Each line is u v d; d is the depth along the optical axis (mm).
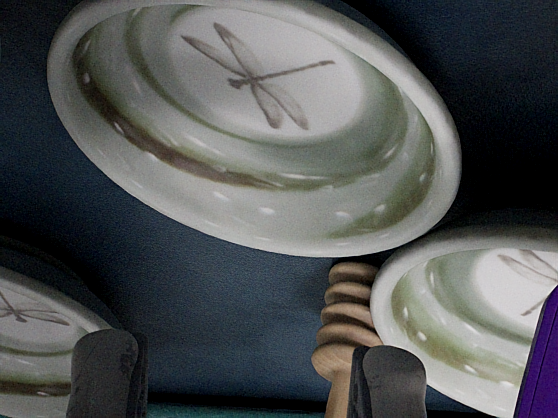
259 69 376
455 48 371
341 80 374
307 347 513
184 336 525
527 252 421
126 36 371
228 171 407
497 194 418
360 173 399
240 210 410
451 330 454
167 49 377
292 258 468
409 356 297
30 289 462
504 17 359
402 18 366
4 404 540
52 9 389
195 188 407
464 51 372
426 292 440
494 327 455
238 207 410
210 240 469
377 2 363
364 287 456
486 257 427
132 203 460
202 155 405
